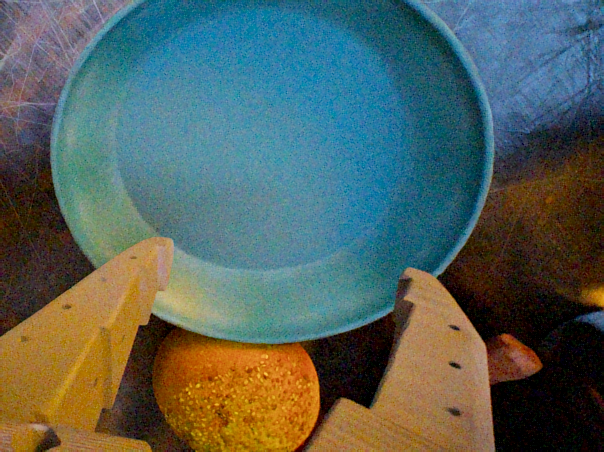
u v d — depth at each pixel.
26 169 0.205
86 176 0.185
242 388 0.194
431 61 0.155
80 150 0.181
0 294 0.232
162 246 0.107
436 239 0.174
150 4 0.153
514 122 0.176
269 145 0.183
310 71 0.171
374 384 0.229
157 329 0.230
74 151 0.179
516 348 0.186
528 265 0.197
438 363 0.073
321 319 0.191
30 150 0.201
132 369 0.241
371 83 0.171
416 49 0.155
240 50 0.171
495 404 0.226
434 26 0.142
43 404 0.062
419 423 0.062
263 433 0.197
